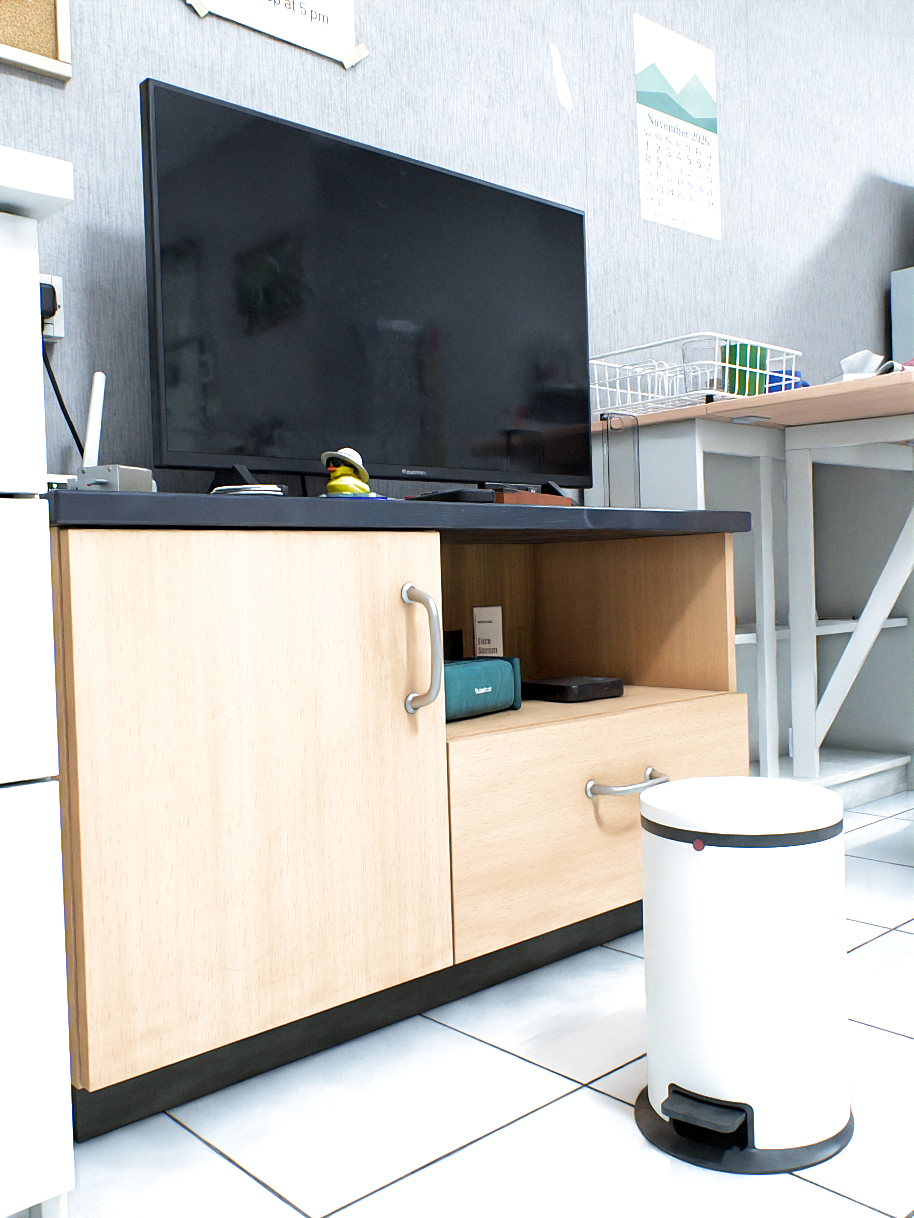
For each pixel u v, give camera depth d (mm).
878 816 2033
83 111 1321
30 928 719
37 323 724
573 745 1270
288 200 1305
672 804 901
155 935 916
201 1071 999
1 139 1255
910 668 2248
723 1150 865
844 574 2348
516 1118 942
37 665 723
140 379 1369
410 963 1103
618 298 1999
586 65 1942
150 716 914
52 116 1295
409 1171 862
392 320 1411
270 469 1287
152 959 914
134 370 1363
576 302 1651
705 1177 841
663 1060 911
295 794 1011
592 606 1695
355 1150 897
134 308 1364
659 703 1410
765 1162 850
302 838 1016
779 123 2369
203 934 947
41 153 1286
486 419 1523
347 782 1051
